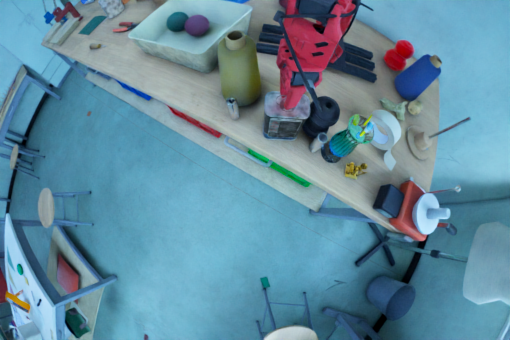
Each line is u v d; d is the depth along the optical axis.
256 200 1.258
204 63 0.367
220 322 1.100
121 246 1.176
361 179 0.376
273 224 1.233
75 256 0.968
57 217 1.181
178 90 0.407
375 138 0.374
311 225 1.234
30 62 0.749
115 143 1.315
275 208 1.251
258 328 0.997
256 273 1.175
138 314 1.075
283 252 1.202
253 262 1.188
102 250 1.160
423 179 0.379
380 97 0.414
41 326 0.330
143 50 0.410
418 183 0.377
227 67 0.278
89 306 0.893
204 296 1.136
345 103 0.407
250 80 0.317
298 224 1.235
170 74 0.416
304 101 0.290
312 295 1.147
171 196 1.253
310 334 0.700
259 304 1.134
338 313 1.070
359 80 0.421
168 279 1.149
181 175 1.279
